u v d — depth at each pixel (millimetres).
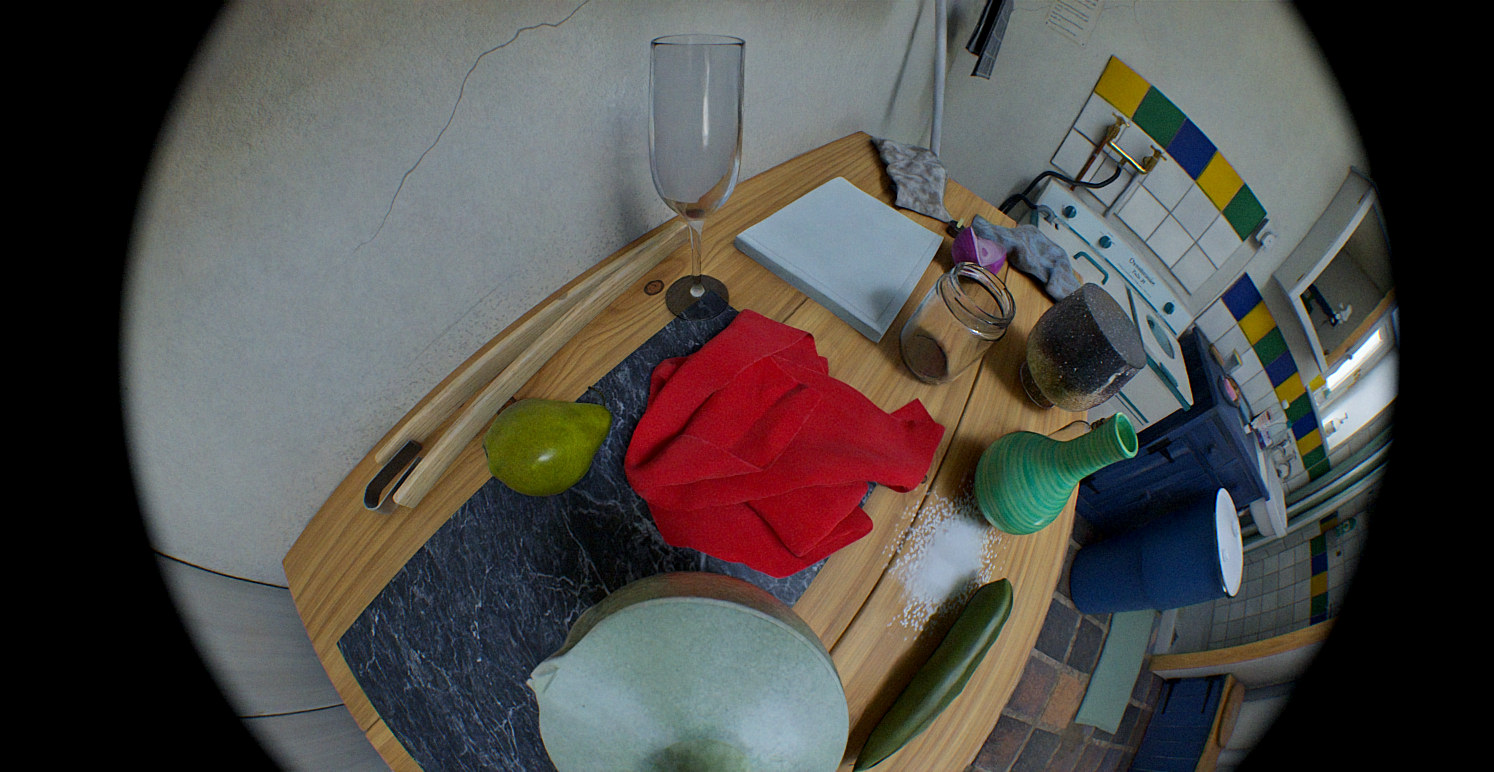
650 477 198
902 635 188
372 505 156
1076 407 257
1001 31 567
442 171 153
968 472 266
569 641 65
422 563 155
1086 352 229
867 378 303
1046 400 306
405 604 133
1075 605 868
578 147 233
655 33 205
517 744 102
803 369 283
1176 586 448
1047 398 283
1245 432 435
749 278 347
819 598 201
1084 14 446
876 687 165
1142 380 642
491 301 250
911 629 191
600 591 182
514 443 167
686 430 230
